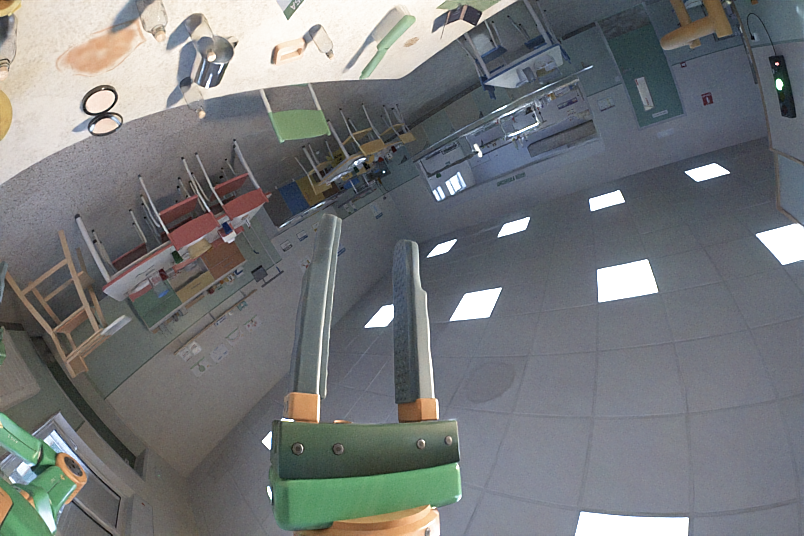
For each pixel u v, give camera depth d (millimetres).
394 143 3757
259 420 3433
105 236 1601
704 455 830
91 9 128
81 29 139
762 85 1118
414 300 154
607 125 4172
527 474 1377
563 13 2585
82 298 1106
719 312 1393
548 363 2077
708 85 2773
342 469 84
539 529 1046
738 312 1268
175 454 2743
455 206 6785
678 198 2863
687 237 2220
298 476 75
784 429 564
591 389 1646
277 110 2025
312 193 5096
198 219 1723
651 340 1646
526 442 1579
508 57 3975
